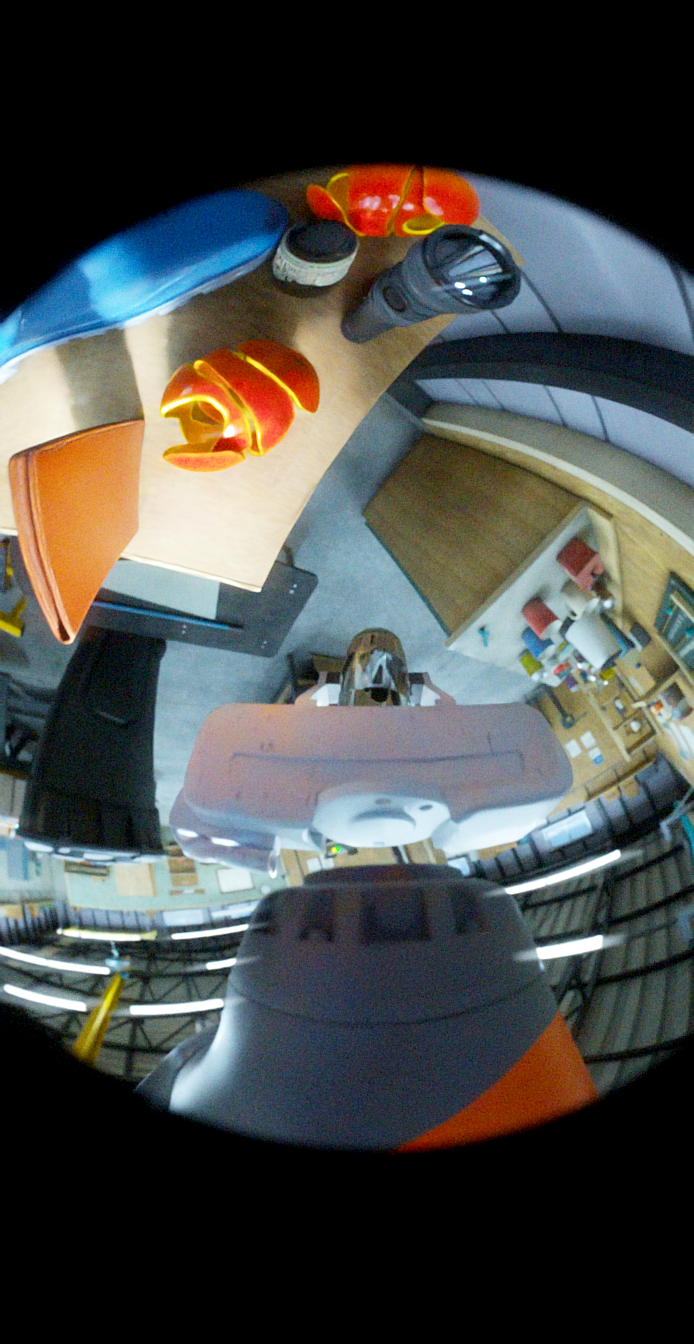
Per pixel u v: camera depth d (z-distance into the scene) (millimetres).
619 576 603
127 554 174
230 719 136
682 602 321
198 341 75
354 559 1406
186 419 111
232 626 1066
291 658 1789
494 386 416
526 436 455
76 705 675
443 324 104
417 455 956
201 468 114
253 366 76
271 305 71
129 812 683
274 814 94
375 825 102
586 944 1038
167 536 182
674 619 413
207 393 78
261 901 59
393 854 1308
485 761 121
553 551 536
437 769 118
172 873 4225
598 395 161
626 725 2172
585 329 108
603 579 719
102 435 65
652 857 1991
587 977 960
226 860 84
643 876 1812
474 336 268
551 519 527
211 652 1542
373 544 1368
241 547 221
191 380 70
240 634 1133
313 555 1305
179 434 125
